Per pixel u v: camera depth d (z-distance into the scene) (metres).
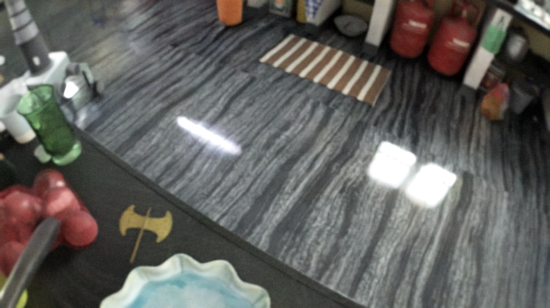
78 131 0.581
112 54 2.256
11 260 0.303
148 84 1.987
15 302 0.236
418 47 2.119
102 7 2.946
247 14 2.694
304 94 1.947
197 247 0.437
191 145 1.642
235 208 1.404
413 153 1.654
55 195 0.361
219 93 1.930
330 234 1.331
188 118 1.777
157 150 1.613
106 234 0.440
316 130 1.742
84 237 0.398
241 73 2.075
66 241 0.407
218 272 0.394
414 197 1.463
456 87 2.117
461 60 1.968
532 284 1.107
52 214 0.355
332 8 2.531
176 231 0.452
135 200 0.483
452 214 1.396
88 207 0.468
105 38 2.444
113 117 1.774
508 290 1.108
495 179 1.544
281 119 1.791
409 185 1.510
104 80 2.025
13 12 1.127
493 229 1.331
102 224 0.450
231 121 1.768
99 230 0.443
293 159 1.601
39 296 0.358
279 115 1.812
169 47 2.301
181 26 2.540
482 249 1.262
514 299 1.073
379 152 1.650
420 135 1.751
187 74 2.060
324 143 1.680
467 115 1.905
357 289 1.167
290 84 2.009
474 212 1.401
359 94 1.964
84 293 0.374
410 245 1.293
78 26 2.659
